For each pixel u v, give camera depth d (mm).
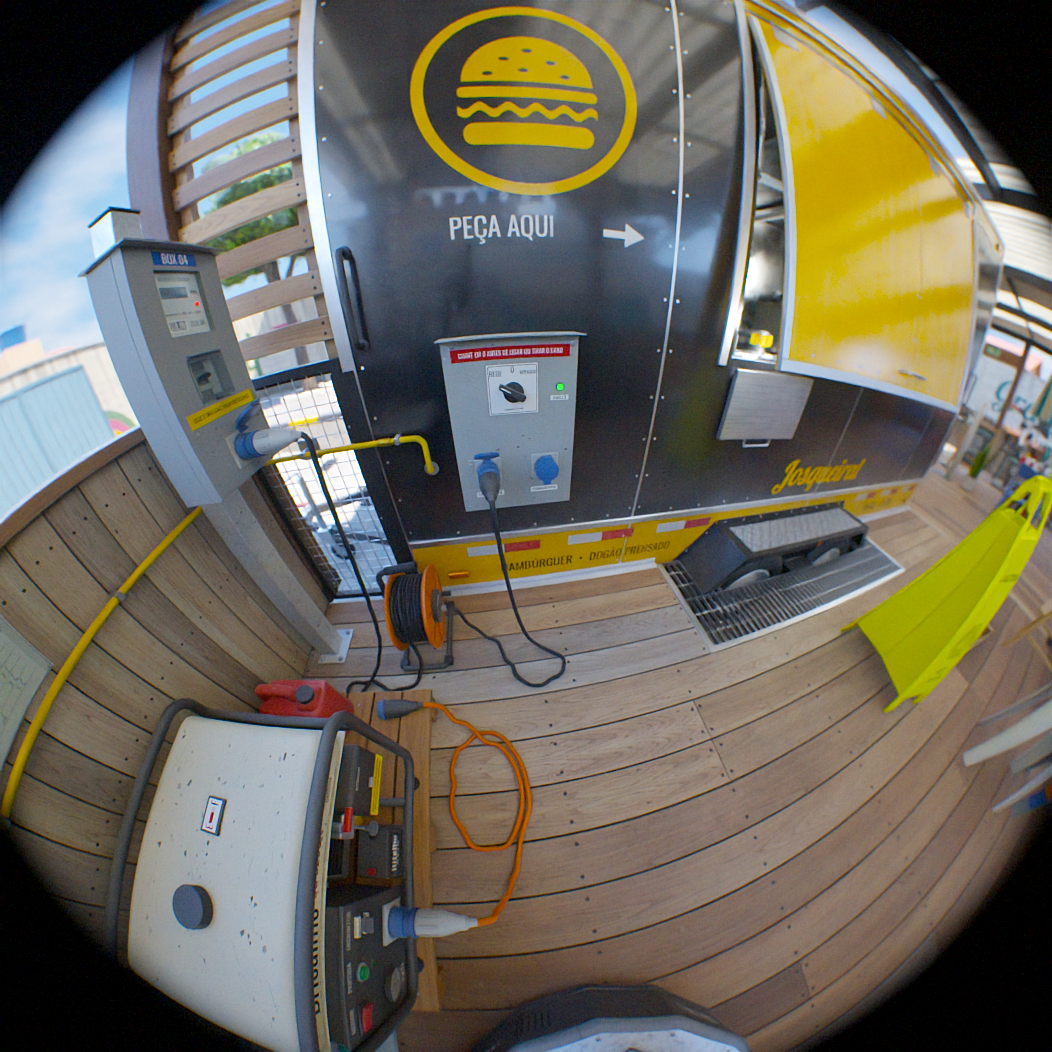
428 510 1027
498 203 519
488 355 660
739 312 719
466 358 657
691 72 284
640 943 332
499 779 703
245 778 296
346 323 634
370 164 414
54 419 1957
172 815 209
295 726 433
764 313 2256
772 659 908
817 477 1210
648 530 1243
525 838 574
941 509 1563
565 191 511
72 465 261
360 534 1875
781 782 577
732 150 421
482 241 571
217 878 165
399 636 898
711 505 1209
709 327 748
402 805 550
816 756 602
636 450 991
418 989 221
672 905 395
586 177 491
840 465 1184
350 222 490
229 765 305
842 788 497
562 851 543
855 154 302
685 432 969
